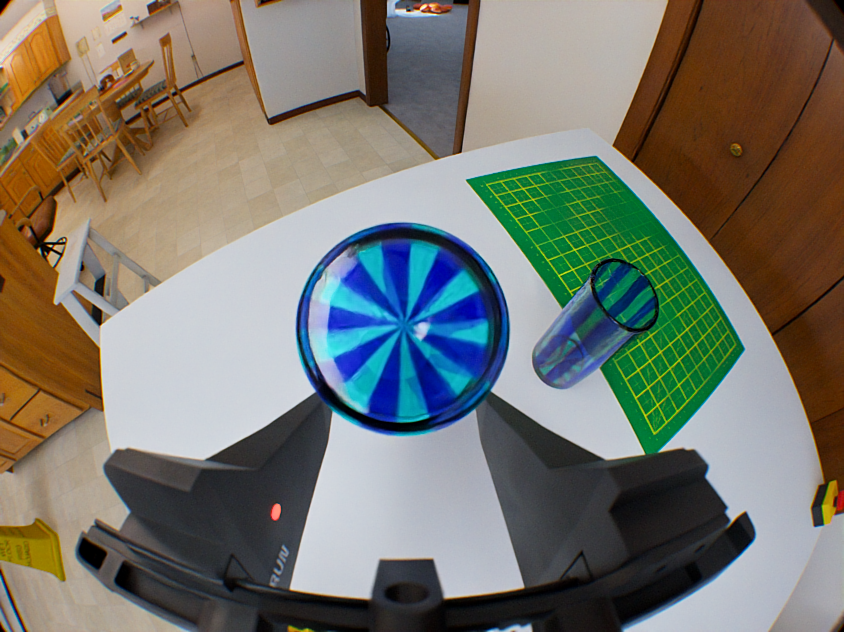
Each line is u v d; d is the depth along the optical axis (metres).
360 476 0.289
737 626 0.140
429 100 2.051
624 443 0.304
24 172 1.232
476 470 0.295
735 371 0.341
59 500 0.710
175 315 0.358
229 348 0.342
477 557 0.255
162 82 1.686
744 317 0.387
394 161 1.680
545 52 0.690
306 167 1.659
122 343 0.335
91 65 1.347
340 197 0.451
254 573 0.054
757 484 0.257
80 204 1.682
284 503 0.076
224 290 0.377
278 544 0.069
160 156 1.848
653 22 0.366
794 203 0.303
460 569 0.249
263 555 0.061
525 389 0.333
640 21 0.391
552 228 0.433
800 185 0.271
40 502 0.649
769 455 0.274
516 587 0.238
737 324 0.379
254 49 1.368
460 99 1.145
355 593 0.234
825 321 0.291
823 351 0.304
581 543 0.052
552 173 0.493
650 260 0.419
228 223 1.468
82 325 0.783
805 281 0.331
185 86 2.498
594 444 0.305
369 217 0.433
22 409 0.548
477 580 0.243
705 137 0.447
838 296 0.245
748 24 0.171
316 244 0.411
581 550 0.051
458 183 0.470
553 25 0.600
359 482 0.287
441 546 0.260
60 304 0.853
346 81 1.919
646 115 0.545
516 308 0.376
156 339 0.341
